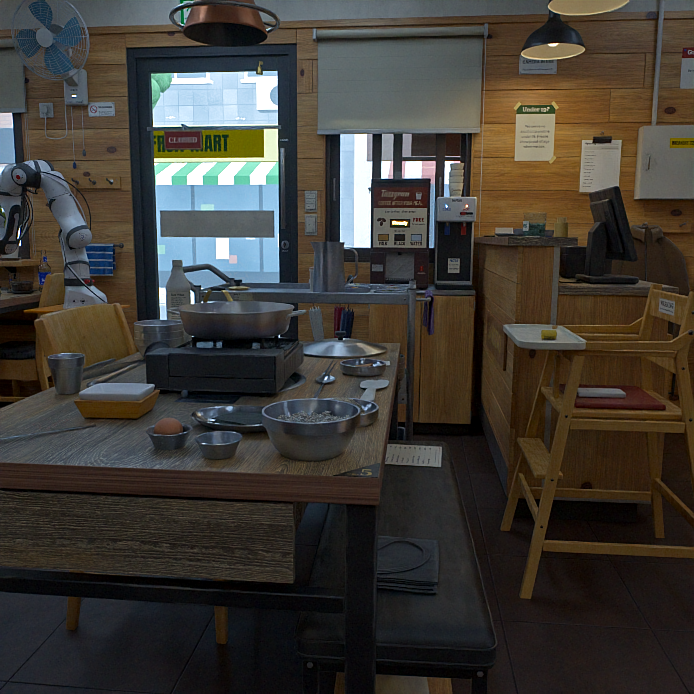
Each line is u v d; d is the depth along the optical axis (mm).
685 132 3577
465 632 1062
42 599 1972
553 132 3734
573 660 1700
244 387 1384
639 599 1989
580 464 2492
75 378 1410
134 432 1141
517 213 3822
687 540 2380
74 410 1282
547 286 2406
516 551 2293
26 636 1789
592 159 3730
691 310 1891
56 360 1385
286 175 3958
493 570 2161
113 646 1748
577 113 3707
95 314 2000
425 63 3734
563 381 2452
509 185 3803
